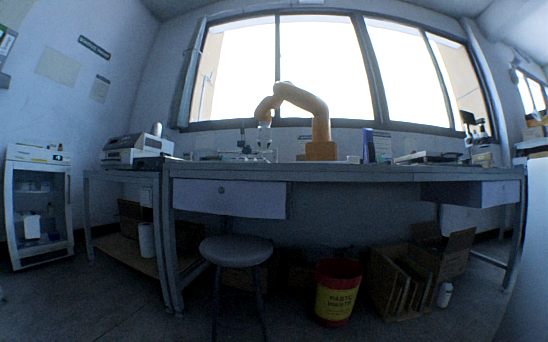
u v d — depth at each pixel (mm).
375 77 1264
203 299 762
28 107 514
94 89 1141
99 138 1305
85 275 610
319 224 1271
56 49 610
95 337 284
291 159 1346
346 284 554
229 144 1445
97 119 1251
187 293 789
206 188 606
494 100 896
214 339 439
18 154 369
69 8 551
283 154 1360
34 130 598
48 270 459
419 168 470
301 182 1320
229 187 590
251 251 529
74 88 911
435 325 365
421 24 1169
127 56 1462
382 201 1192
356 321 567
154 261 794
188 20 1722
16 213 408
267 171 566
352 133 1275
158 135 1159
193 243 1074
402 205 1154
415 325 419
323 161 567
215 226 1415
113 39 1183
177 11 1701
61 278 471
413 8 1188
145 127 1654
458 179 428
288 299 816
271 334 546
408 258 698
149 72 1741
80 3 625
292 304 768
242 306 743
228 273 925
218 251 508
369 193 1218
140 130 1667
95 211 1247
